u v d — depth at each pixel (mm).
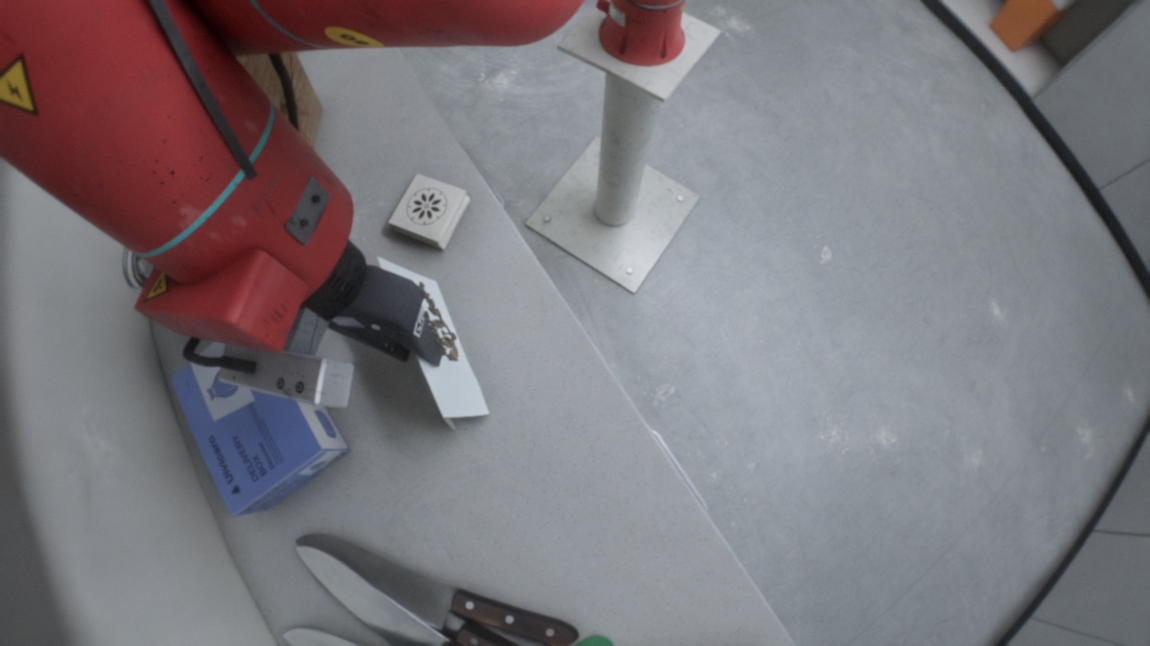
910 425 1314
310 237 208
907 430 1310
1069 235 1508
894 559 1203
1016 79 1604
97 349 371
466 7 107
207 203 159
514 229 505
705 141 1575
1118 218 1420
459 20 111
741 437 1314
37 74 88
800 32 1740
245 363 230
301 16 126
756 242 1474
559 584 411
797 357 1375
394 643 381
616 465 441
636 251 1450
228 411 390
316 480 433
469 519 427
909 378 1354
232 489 370
